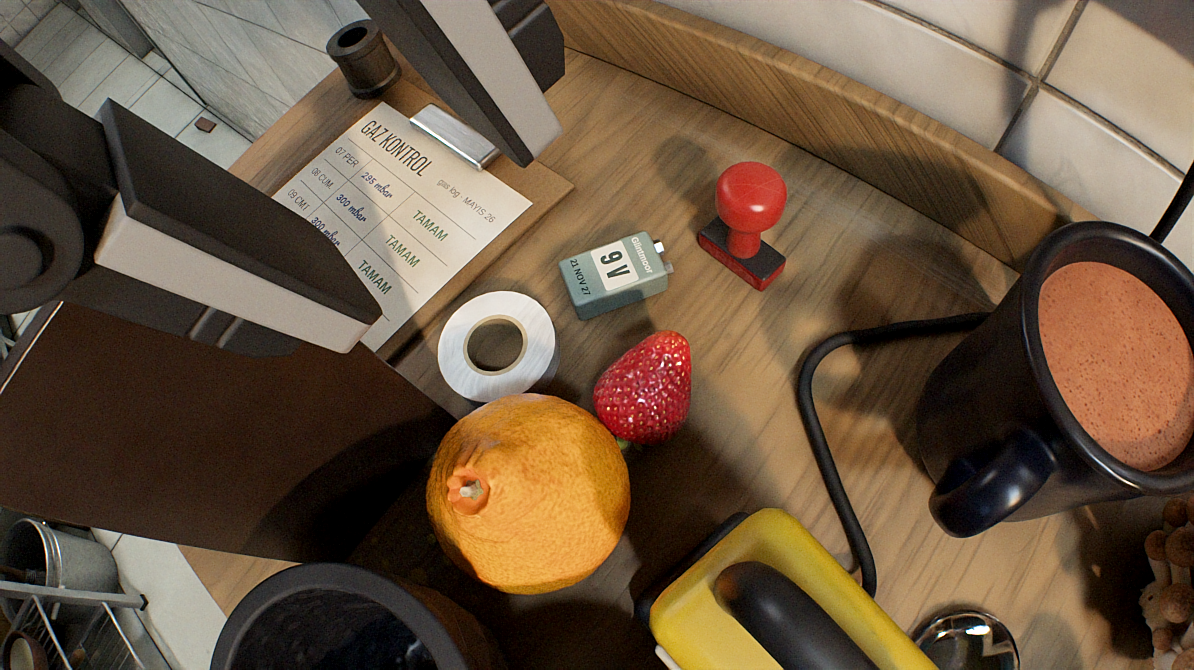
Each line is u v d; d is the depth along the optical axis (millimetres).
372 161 318
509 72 54
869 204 271
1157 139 156
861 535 209
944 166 231
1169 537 152
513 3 52
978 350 167
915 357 239
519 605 221
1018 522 206
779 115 278
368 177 313
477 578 187
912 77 223
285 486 176
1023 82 185
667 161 295
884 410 232
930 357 238
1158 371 131
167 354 115
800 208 275
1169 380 129
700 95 304
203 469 142
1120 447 125
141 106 1960
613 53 318
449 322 259
